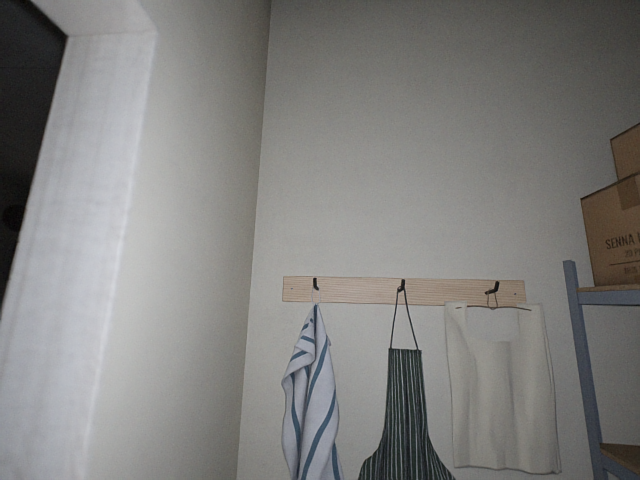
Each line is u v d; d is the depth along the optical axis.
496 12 1.056
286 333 0.896
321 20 1.125
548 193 0.906
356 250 0.928
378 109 1.023
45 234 0.410
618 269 0.724
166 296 0.503
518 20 1.041
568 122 0.946
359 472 0.801
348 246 0.933
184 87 0.554
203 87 0.626
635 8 1.006
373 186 0.966
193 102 0.586
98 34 0.477
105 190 0.415
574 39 1.004
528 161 0.933
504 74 1.003
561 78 0.979
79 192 0.418
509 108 0.976
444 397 0.818
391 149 0.987
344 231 0.944
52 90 2.222
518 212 0.903
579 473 0.752
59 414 0.356
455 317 0.816
